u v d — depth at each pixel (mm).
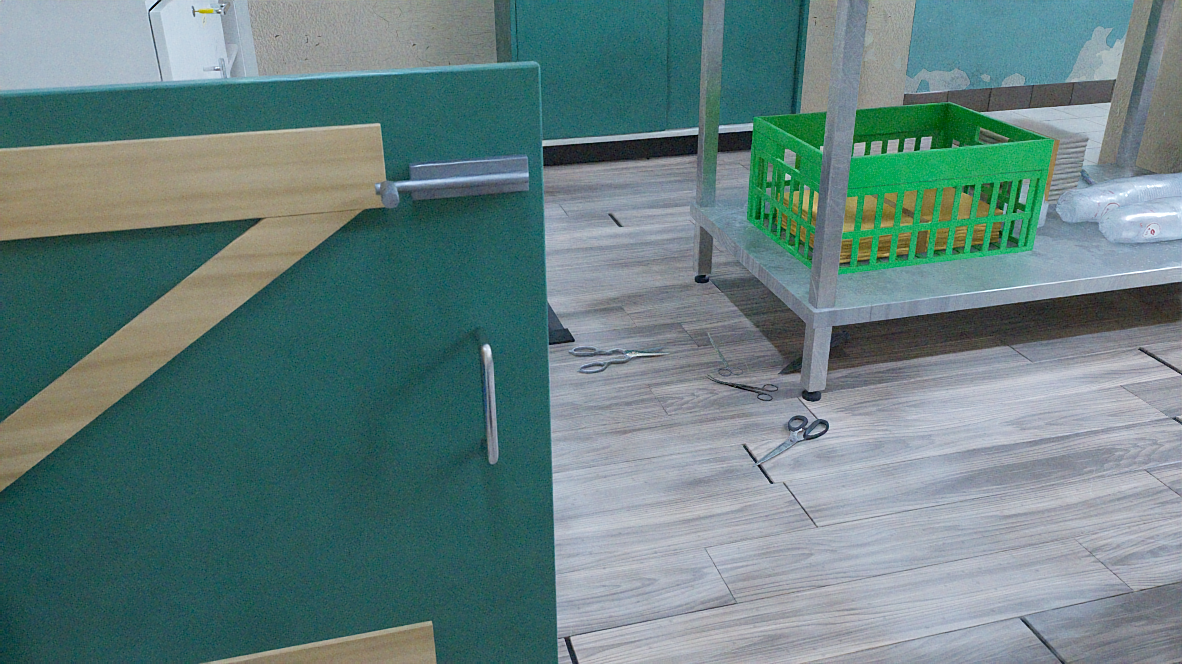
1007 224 2024
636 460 1718
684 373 2005
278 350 858
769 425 1820
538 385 942
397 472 942
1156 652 1295
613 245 2672
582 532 1533
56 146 736
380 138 796
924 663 1280
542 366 934
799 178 1977
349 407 899
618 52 3230
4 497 849
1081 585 1415
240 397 867
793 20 3363
